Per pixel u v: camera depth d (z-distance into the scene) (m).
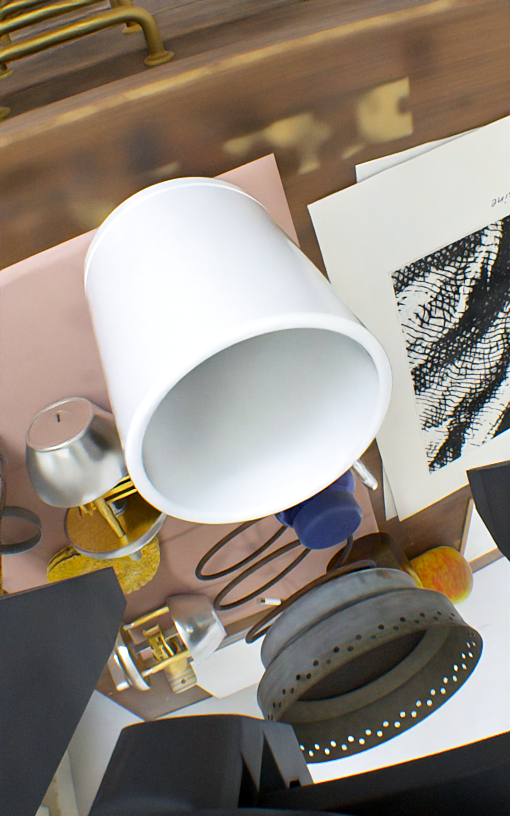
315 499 0.336
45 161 0.269
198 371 0.331
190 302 0.213
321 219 0.340
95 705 0.708
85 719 0.694
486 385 0.494
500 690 0.643
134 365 0.211
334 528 0.338
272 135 0.304
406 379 0.448
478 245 0.399
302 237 0.346
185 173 0.299
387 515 0.558
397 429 0.480
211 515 0.245
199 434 0.288
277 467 0.274
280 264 0.234
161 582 0.484
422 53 0.309
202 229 0.251
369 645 0.308
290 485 0.265
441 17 0.301
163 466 0.250
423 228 0.372
